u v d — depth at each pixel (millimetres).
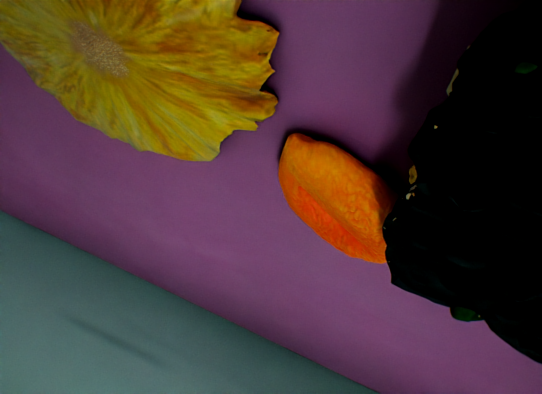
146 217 278
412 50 165
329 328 279
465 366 256
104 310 321
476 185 154
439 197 161
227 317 312
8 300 322
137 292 325
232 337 318
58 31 206
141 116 218
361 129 191
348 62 176
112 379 308
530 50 124
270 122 205
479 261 170
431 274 183
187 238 276
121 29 193
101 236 307
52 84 228
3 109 265
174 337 317
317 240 239
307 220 214
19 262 330
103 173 267
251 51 182
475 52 129
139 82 205
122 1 185
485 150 146
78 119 236
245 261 269
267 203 235
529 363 238
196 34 183
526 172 145
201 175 240
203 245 274
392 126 186
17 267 329
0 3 211
